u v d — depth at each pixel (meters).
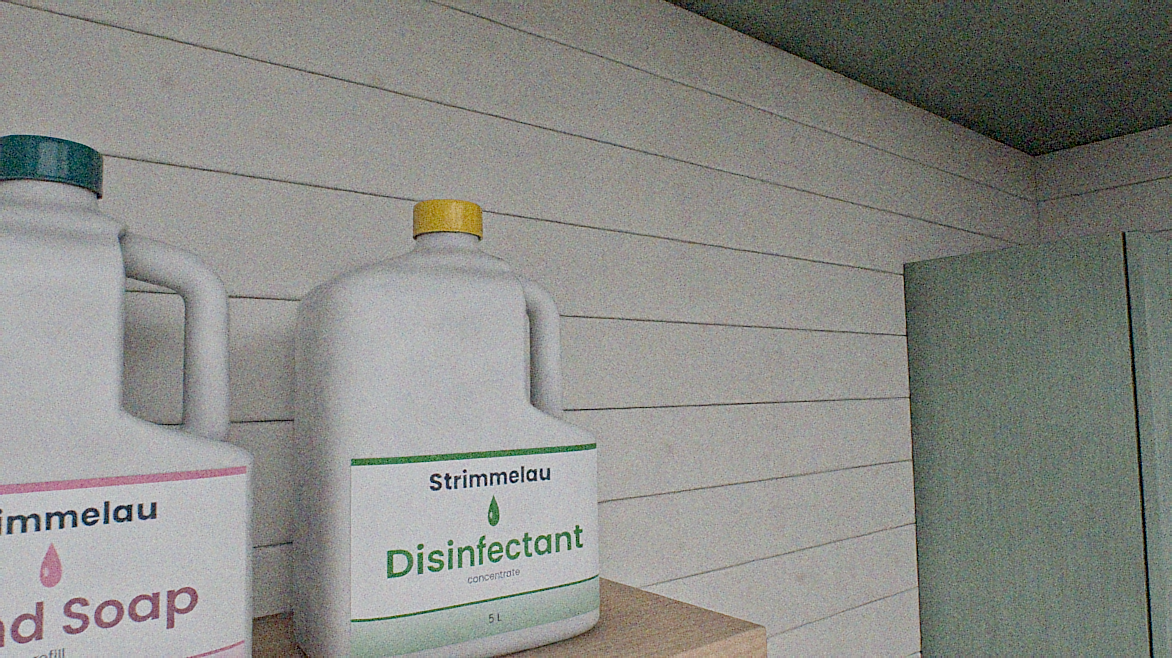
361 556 0.404
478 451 0.441
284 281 0.565
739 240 0.889
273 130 0.568
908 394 1.096
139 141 0.512
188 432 0.401
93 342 0.328
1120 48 0.977
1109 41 0.956
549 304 0.539
